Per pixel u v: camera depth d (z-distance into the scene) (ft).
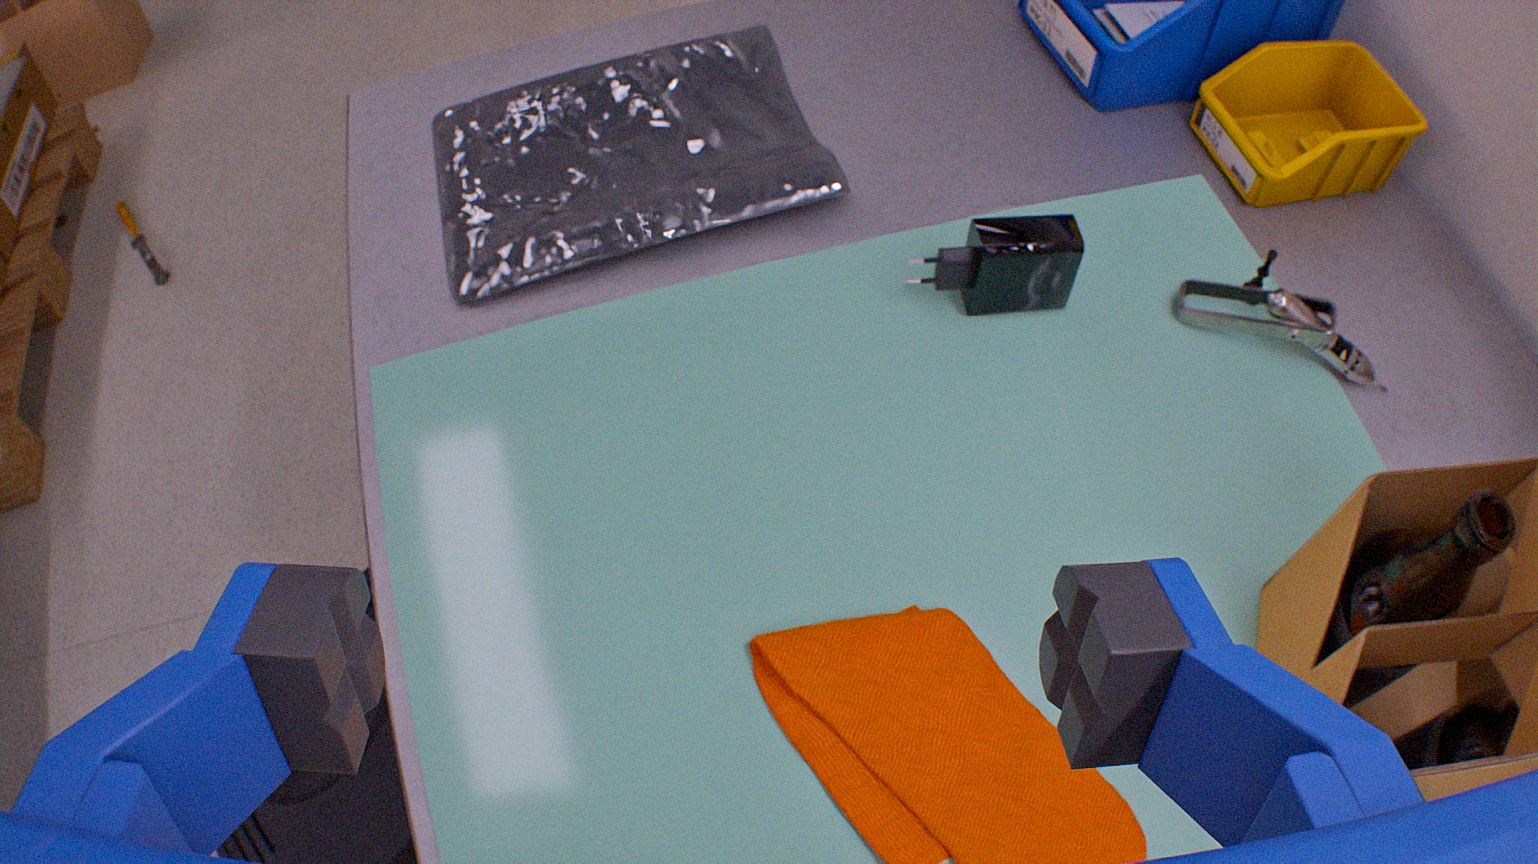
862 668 1.540
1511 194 1.905
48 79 6.362
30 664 4.238
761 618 1.633
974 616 1.625
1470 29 1.848
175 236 5.739
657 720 1.549
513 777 1.501
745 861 1.432
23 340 4.827
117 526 4.663
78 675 4.221
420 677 1.585
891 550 1.689
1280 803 0.253
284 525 4.661
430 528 1.724
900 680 1.537
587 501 1.747
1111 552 1.674
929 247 2.023
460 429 1.827
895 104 2.260
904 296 1.959
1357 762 0.251
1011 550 1.682
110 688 4.195
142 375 5.170
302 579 0.325
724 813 1.471
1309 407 1.815
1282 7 2.037
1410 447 1.769
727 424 1.819
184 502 4.733
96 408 5.063
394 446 1.811
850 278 1.984
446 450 1.804
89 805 0.222
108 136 6.387
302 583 0.324
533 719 1.550
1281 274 1.997
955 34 2.405
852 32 2.408
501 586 1.668
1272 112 2.240
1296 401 1.823
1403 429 1.791
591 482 1.765
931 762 1.473
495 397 1.860
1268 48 2.049
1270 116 2.247
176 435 4.948
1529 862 0.181
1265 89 2.164
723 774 1.503
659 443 1.803
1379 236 2.065
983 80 2.308
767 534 1.709
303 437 4.920
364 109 2.326
